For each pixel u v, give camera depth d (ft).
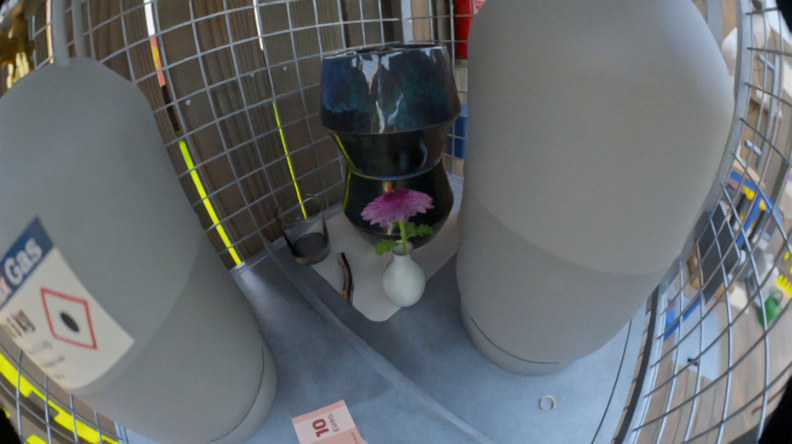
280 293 1.263
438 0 1.841
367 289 1.248
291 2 1.145
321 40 1.383
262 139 1.371
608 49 0.243
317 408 0.797
